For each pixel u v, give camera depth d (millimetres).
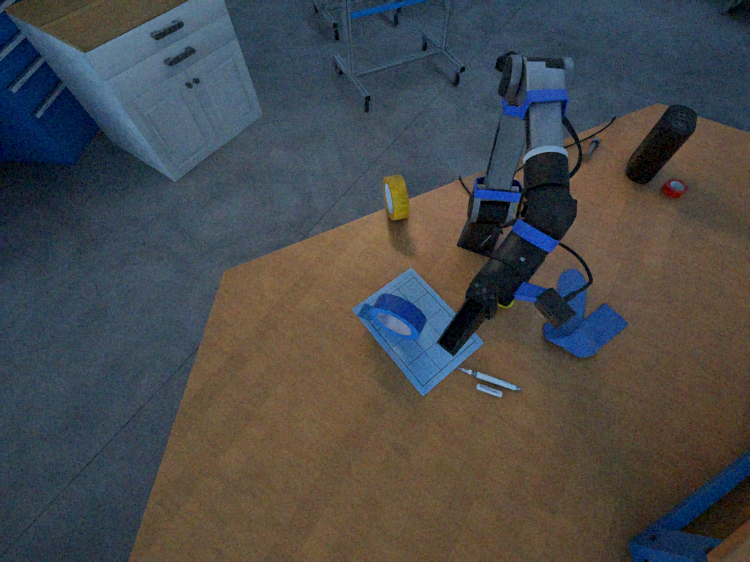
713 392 719
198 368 737
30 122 1976
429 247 891
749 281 848
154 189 2146
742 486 638
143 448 1447
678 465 654
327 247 889
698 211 954
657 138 901
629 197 978
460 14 3215
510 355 755
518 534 601
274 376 730
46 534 1305
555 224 444
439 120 2480
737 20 3191
